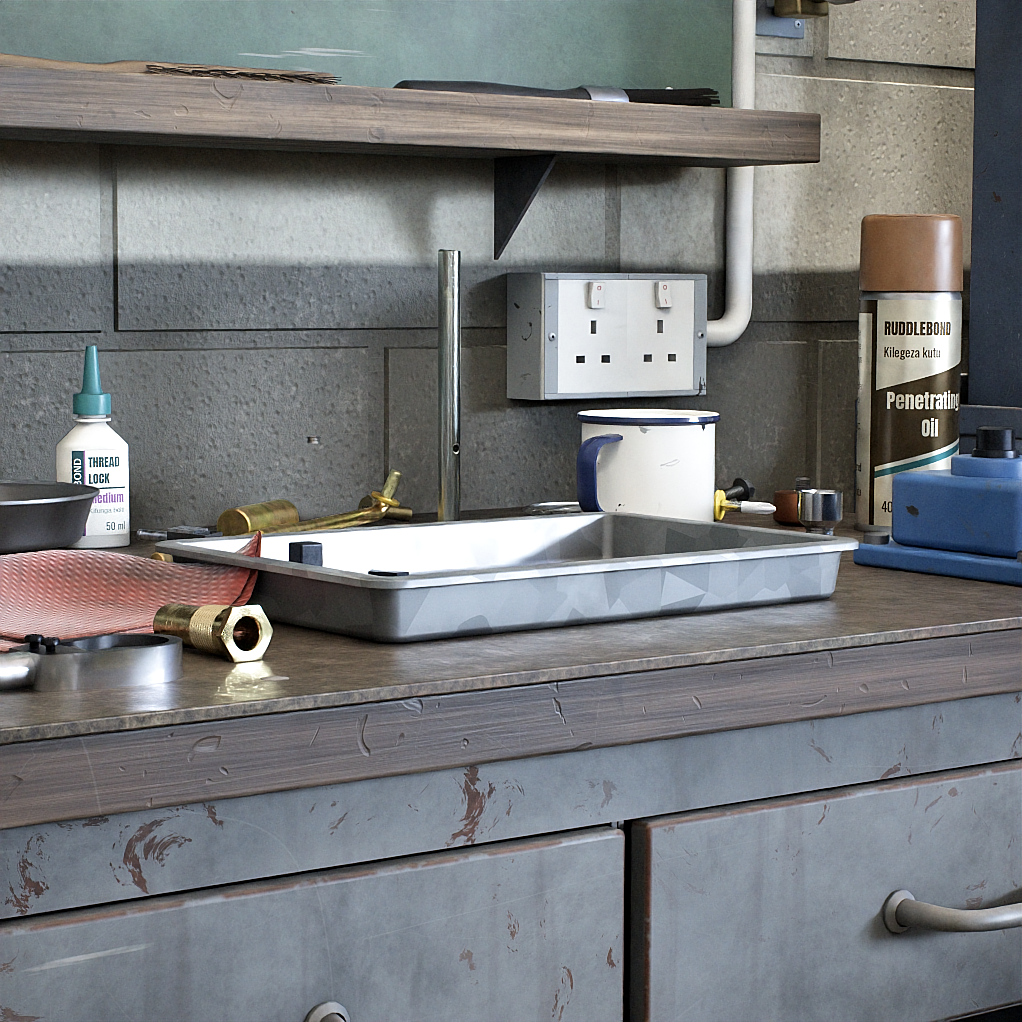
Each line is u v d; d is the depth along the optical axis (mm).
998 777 1236
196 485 1613
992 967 1244
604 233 1795
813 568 1241
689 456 1454
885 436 1580
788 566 1230
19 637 1075
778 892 1153
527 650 1077
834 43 1914
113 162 1563
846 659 1137
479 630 1116
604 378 1750
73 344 1557
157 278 1585
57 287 1544
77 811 911
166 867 969
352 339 1678
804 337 1922
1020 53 1797
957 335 1584
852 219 1939
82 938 942
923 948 1213
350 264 1670
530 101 1586
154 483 1595
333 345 1670
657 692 1071
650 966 1111
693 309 1793
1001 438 1370
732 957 1139
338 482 1677
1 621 1120
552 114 1597
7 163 1519
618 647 1087
